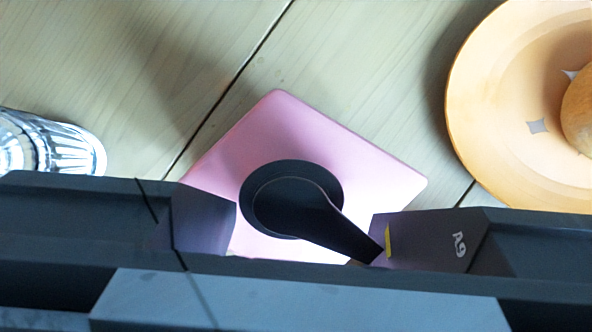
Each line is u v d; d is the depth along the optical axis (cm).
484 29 29.3
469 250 7.5
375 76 31.0
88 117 31.3
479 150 29.9
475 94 30.0
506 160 30.4
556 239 6.8
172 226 7.2
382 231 14.2
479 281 5.4
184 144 31.3
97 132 31.3
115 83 31.2
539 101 30.4
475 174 29.5
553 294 5.3
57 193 6.9
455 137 29.4
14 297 5.6
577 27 30.2
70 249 5.4
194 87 31.2
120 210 6.7
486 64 30.0
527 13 29.6
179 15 31.0
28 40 31.1
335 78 31.1
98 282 5.3
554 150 30.5
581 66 30.3
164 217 6.8
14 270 5.2
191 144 31.3
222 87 31.1
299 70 31.1
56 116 31.3
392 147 31.2
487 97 30.3
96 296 5.5
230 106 31.2
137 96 31.2
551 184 30.5
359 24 30.9
